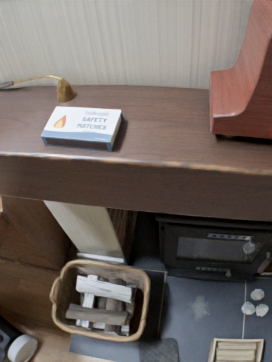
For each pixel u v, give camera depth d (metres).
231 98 0.375
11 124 0.462
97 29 0.411
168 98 0.466
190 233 0.949
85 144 0.404
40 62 0.477
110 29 0.409
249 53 0.334
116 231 1.115
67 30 0.416
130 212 1.412
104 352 1.217
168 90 0.478
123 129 0.431
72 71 0.489
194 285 1.390
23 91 0.515
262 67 0.288
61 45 0.443
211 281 1.393
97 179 0.443
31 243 1.060
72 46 0.443
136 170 0.408
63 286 1.200
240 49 0.403
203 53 0.424
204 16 0.368
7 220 0.893
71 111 0.432
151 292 1.386
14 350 1.048
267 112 0.340
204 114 0.439
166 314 1.315
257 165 0.377
